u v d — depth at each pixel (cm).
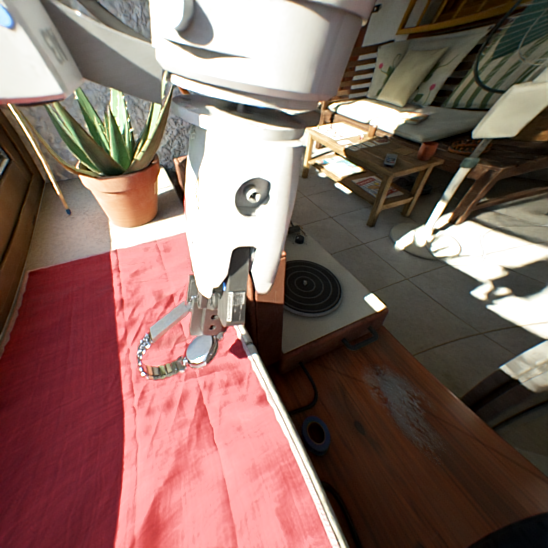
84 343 31.4
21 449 25.3
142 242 44.9
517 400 71.1
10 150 51.2
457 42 243.6
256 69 10.6
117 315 34.0
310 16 10.1
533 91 134.2
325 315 60.3
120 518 21.9
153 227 48.2
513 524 33.8
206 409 26.0
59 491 23.3
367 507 46.0
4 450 25.5
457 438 52.6
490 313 144.2
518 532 33.5
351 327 58.9
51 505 23.0
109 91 56.8
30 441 25.5
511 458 52.5
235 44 10.2
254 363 29.2
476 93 229.9
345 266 168.4
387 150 195.1
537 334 138.4
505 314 144.4
